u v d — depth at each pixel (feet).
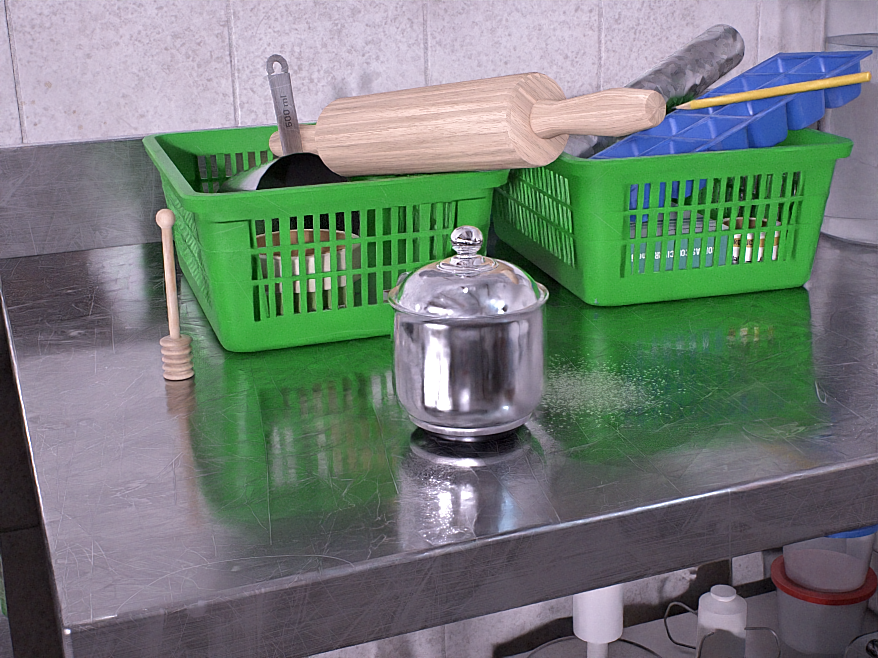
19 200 3.623
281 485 2.077
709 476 2.065
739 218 3.268
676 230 2.961
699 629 4.546
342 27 3.972
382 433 2.284
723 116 3.141
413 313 2.136
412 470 2.121
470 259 2.195
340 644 1.831
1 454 3.951
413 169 2.808
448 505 1.987
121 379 2.608
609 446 2.197
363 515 1.961
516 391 2.169
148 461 2.189
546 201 3.171
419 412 2.196
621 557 1.979
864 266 3.308
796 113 3.138
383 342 2.798
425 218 2.747
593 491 2.022
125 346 2.822
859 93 3.223
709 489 2.019
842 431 2.234
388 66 4.064
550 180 3.091
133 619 1.698
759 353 2.655
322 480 2.092
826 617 4.863
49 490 2.084
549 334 2.821
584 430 2.271
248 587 1.756
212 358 2.723
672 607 5.166
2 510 4.003
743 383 2.483
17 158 3.589
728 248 3.015
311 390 2.512
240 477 2.113
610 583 1.987
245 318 2.702
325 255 2.747
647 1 4.346
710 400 2.398
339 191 2.629
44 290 3.303
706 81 3.748
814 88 3.052
